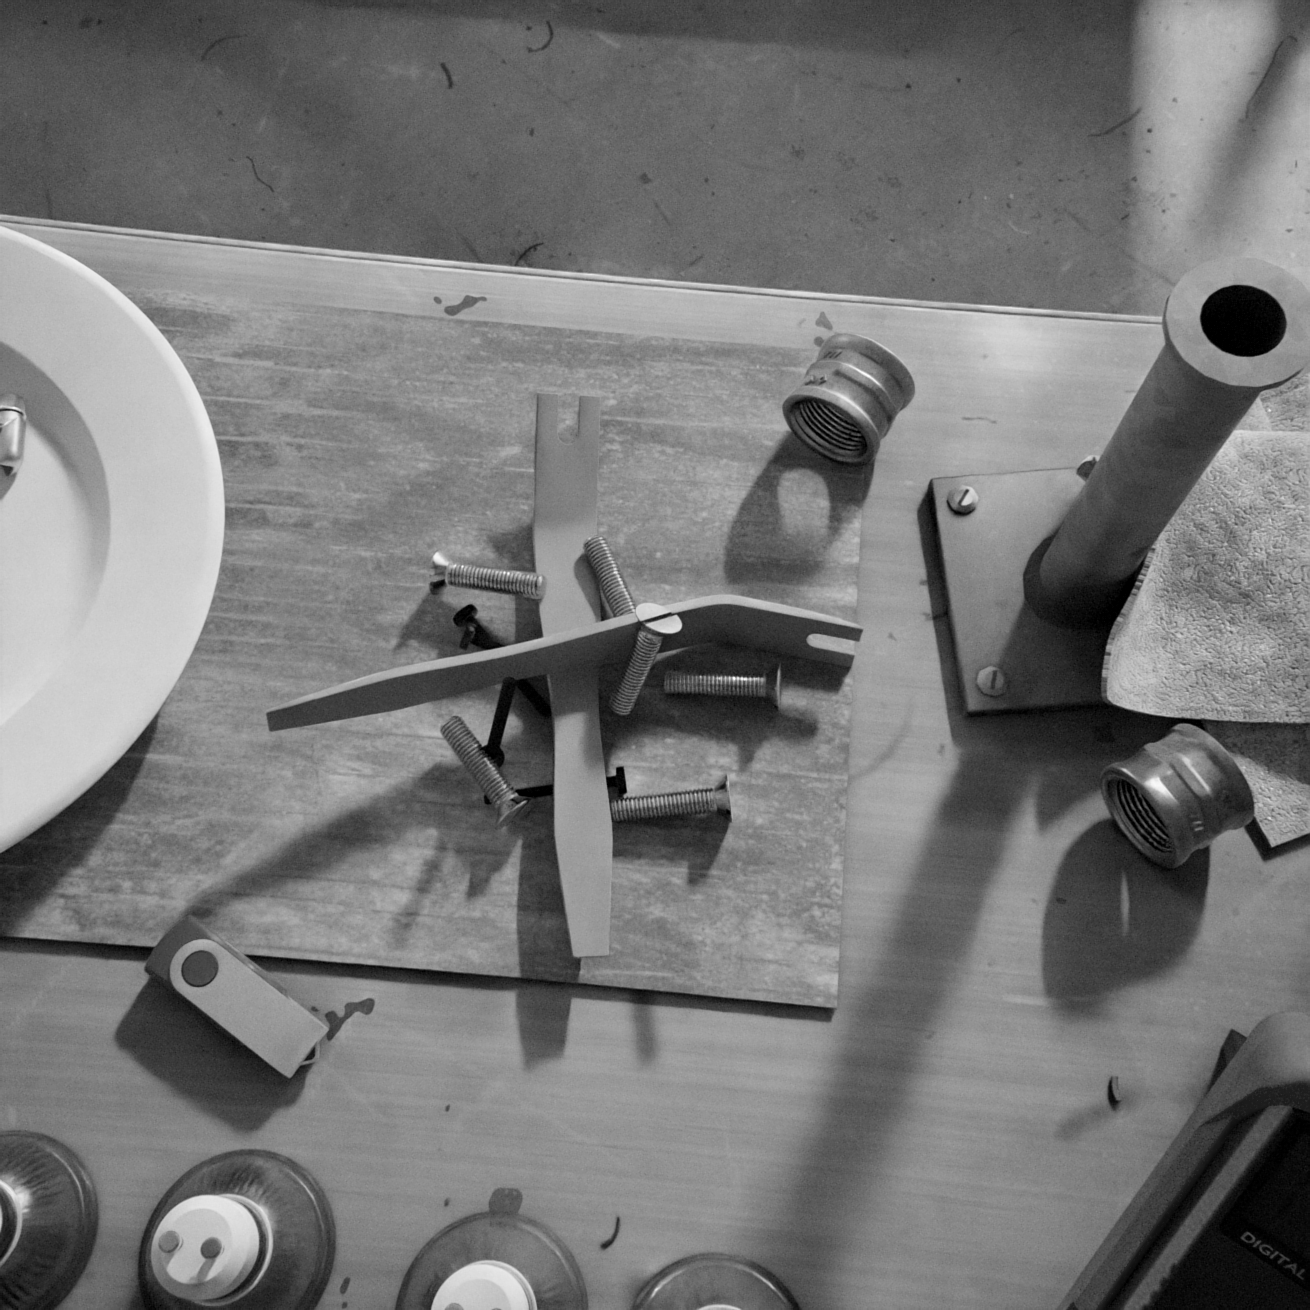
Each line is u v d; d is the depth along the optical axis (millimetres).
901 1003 481
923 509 538
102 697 488
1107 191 1638
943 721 512
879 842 498
